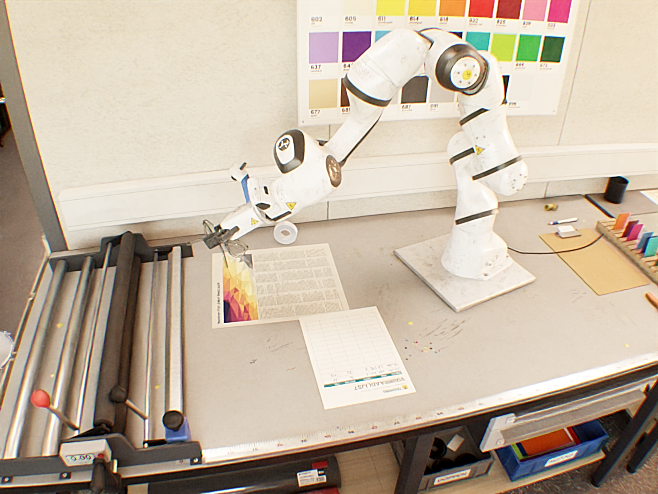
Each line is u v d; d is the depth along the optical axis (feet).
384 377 3.665
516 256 4.973
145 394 3.314
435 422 3.327
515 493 5.807
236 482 4.952
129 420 3.284
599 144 5.730
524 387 3.572
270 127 4.745
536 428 4.035
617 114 5.566
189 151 4.691
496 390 3.559
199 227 5.201
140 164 4.644
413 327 4.115
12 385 3.458
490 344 3.951
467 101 3.636
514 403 3.450
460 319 4.197
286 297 4.406
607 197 5.999
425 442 3.827
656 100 5.571
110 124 4.346
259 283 4.561
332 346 3.922
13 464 2.757
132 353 3.807
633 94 5.444
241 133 4.711
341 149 3.762
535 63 4.918
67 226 4.623
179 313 3.990
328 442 3.165
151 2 3.827
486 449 4.182
